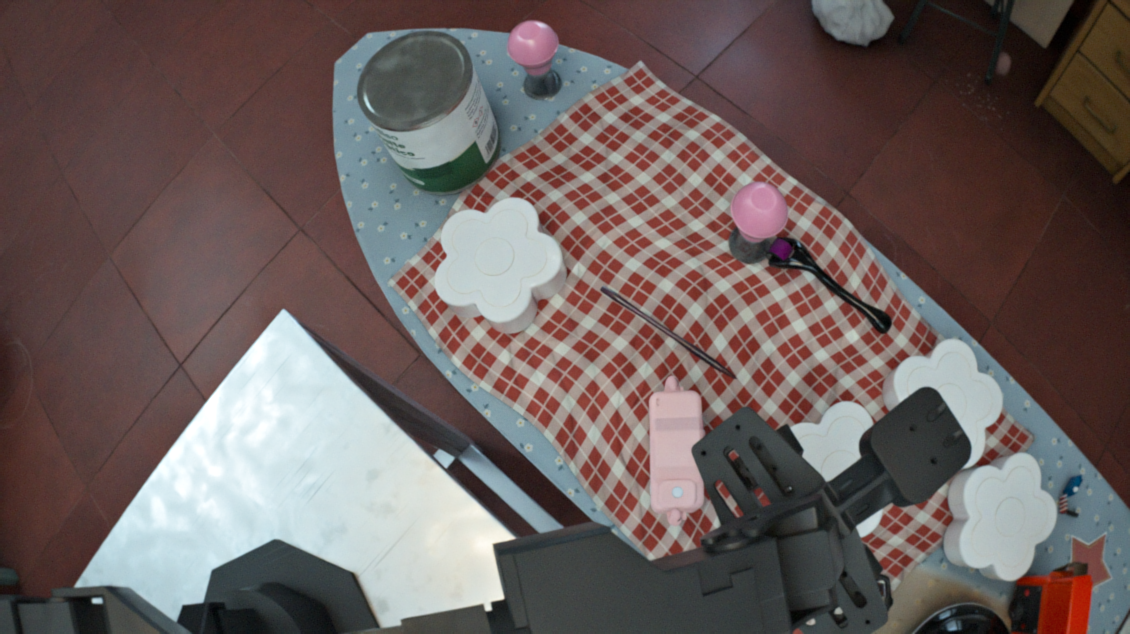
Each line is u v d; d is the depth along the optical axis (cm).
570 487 69.7
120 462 167.6
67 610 25.3
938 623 56.6
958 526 60.9
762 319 71.8
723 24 180.8
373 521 68.5
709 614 28.7
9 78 217.6
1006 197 160.2
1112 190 156.9
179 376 171.7
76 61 211.0
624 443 70.2
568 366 72.7
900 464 34.2
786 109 172.3
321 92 188.9
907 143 166.7
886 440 34.6
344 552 68.0
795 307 71.7
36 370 178.5
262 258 177.3
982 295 154.8
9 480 170.5
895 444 34.5
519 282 70.6
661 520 67.8
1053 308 151.5
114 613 26.0
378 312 169.8
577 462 70.1
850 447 63.3
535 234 71.7
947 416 34.5
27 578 161.9
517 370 73.1
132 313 178.5
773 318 71.7
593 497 69.1
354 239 175.5
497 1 190.3
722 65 177.4
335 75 85.7
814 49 176.3
